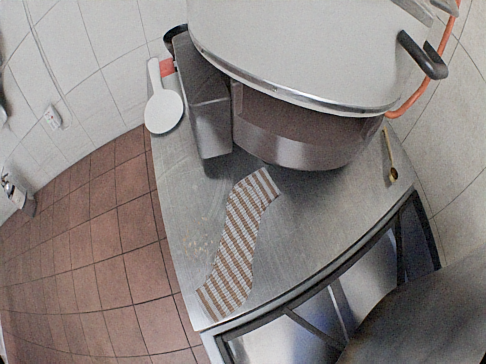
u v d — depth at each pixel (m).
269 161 0.329
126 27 0.598
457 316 0.053
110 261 0.703
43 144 0.665
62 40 0.428
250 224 0.338
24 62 0.314
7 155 0.453
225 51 0.214
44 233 0.695
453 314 0.061
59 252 0.671
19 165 0.576
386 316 0.196
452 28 0.153
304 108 0.293
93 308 0.589
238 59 0.210
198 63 0.299
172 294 0.674
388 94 0.190
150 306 0.643
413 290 0.183
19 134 0.484
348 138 0.276
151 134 0.426
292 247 0.329
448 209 0.315
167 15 0.657
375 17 0.113
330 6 0.122
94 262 0.688
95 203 0.814
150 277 0.695
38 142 0.629
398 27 0.112
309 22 0.141
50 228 0.718
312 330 0.264
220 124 0.299
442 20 0.176
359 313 0.421
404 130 0.470
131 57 0.715
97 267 0.681
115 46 0.630
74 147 0.844
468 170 0.222
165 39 0.472
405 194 0.394
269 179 0.379
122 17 0.554
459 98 0.214
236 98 0.265
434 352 0.056
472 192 0.209
